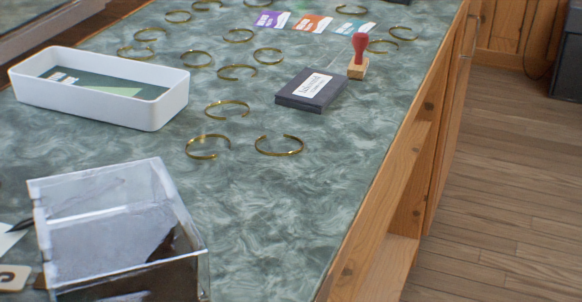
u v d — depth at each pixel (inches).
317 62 43.97
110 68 39.03
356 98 39.78
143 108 34.46
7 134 34.71
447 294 78.59
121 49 44.38
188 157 33.53
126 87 37.93
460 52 70.22
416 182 76.60
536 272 82.45
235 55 44.40
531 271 82.58
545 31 128.34
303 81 40.03
